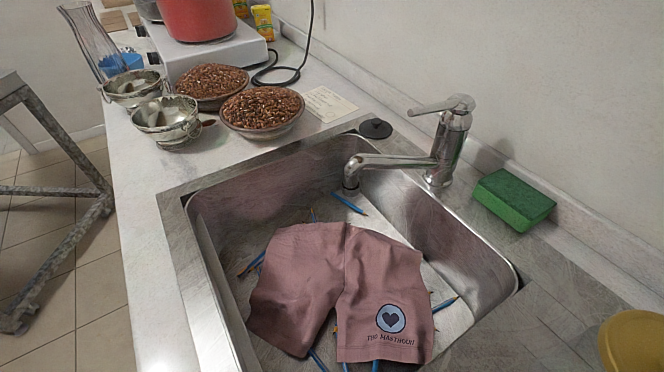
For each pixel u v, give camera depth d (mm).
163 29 893
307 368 472
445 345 491
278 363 478
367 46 698
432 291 553
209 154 595
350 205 698
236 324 401
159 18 898
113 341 1199
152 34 865
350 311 504
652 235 369
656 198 351
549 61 389
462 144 453
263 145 612
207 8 738
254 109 584
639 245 372
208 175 548
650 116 327
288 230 647
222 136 637
